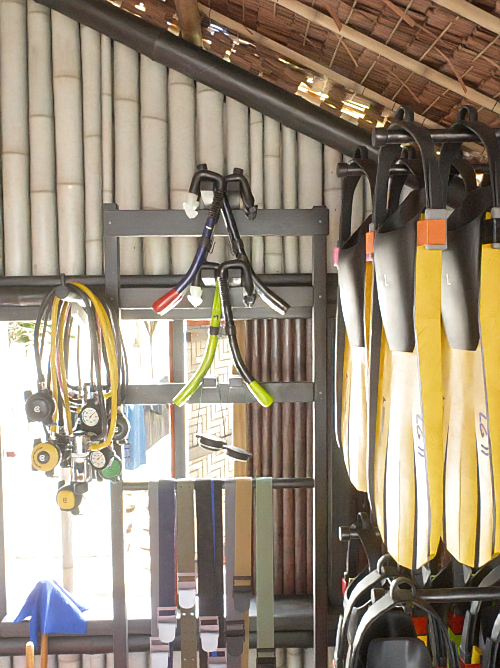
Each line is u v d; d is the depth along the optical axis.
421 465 0.931
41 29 2.141
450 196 2.160
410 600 0.943
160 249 2.194
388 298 0.971
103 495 4.436
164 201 2.194
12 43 2.138
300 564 2.371
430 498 0.894
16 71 2.146
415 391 0.943
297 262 2.223
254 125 2.173
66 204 2.172
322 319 1.915
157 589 1.952
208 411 2.513
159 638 1.944
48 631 2.148
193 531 1.940
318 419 1.932
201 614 1.955
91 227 2.179
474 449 0.958
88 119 2.159
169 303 1.703
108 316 1.702
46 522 4.432
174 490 1.930
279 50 2.041
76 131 2.168
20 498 4.418
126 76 2.156
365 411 1.221
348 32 1.723
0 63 2.162
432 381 0.903
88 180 2.172
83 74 2.157
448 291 0.977
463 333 0.961
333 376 2.224
